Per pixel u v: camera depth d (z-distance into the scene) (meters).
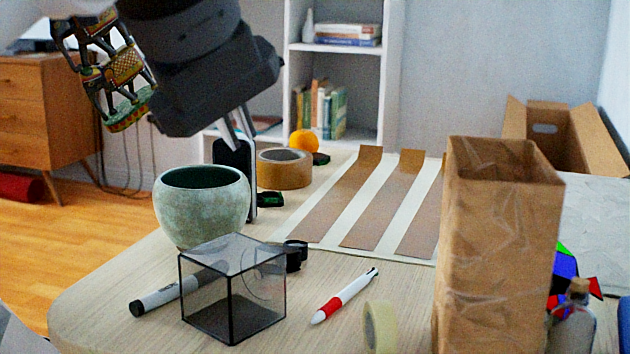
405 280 0.729
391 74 2.425
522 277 0.462
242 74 0.518
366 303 0.580
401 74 2.636
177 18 0.432
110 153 3.249
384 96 2.344
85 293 0.686
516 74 2.484
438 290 0.574
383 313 0.554
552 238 0.448
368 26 2.364
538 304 0.465
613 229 0.873
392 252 0.798
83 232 2.682
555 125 2.365
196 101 0.507
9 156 2.911
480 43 2.495
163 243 0.822
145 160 3.189
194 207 0.737
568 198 0.998
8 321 0.758
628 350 0.492
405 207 0.957
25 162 2.888
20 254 2.449
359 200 0.985
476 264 0.464
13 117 2.828
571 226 0.882
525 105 2.371
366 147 1.218
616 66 2.004
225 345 0.594
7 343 0.723
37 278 2.260
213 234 0.760
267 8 2.713
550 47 2.412
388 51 2.318
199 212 0.740
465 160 0.580
